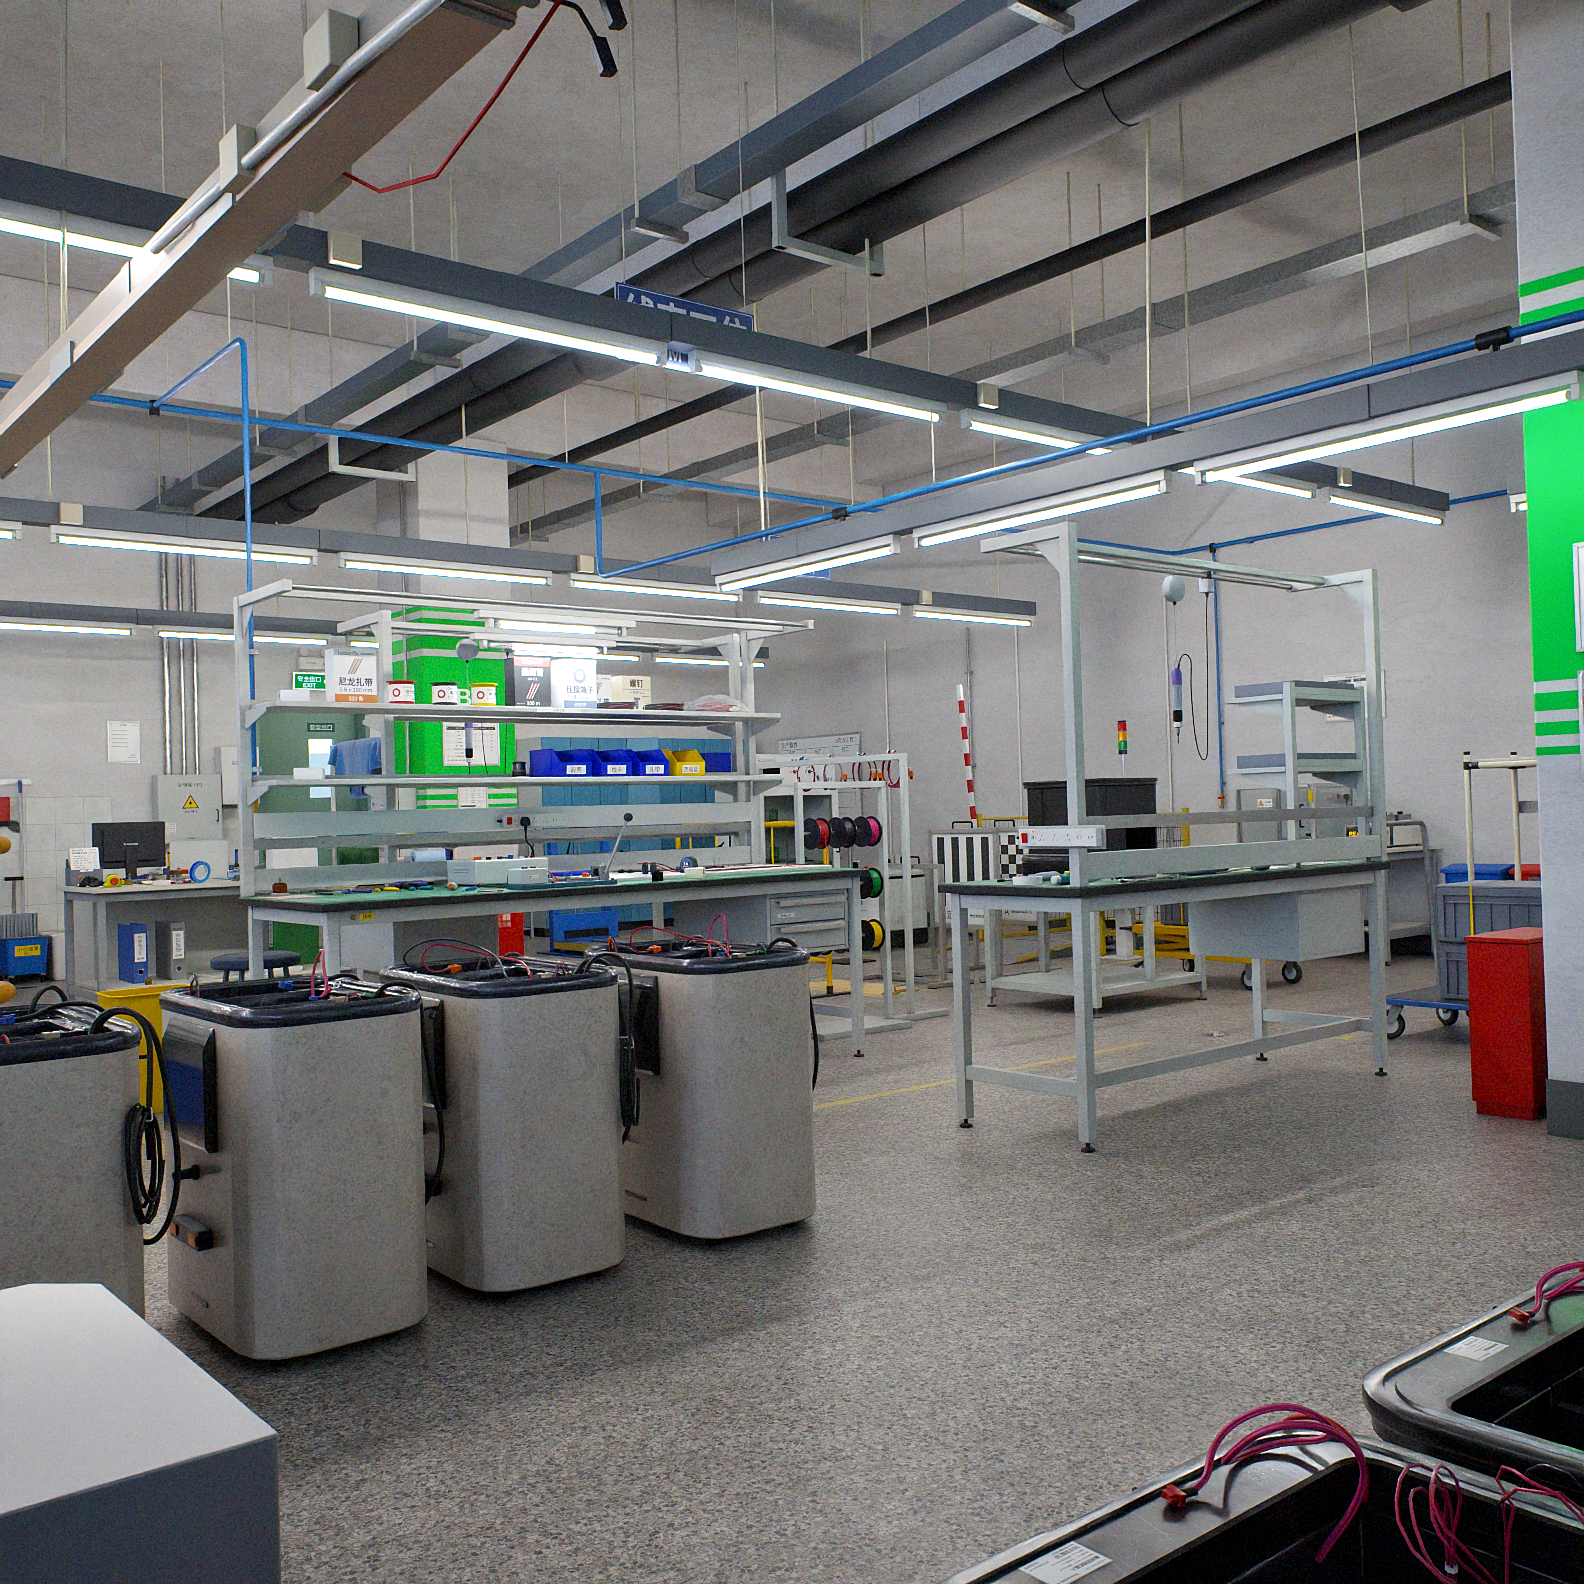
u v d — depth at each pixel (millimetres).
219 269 3000
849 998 8263
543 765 6071
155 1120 2631
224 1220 2897
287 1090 2839
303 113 2377
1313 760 5323
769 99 7034
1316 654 10181
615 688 6800
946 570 12922
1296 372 10269
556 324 4804
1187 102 7190
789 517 14585
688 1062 3565
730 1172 3556
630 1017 3393
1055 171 7928
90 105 6897
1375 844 5502
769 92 6966
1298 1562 1108
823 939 6213
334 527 12563
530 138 7363
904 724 13358
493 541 10833
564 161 7632
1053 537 4485
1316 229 8846
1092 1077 4449
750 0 6174
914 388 5797
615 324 4918
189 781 11582
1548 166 4454
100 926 7736
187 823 11563
